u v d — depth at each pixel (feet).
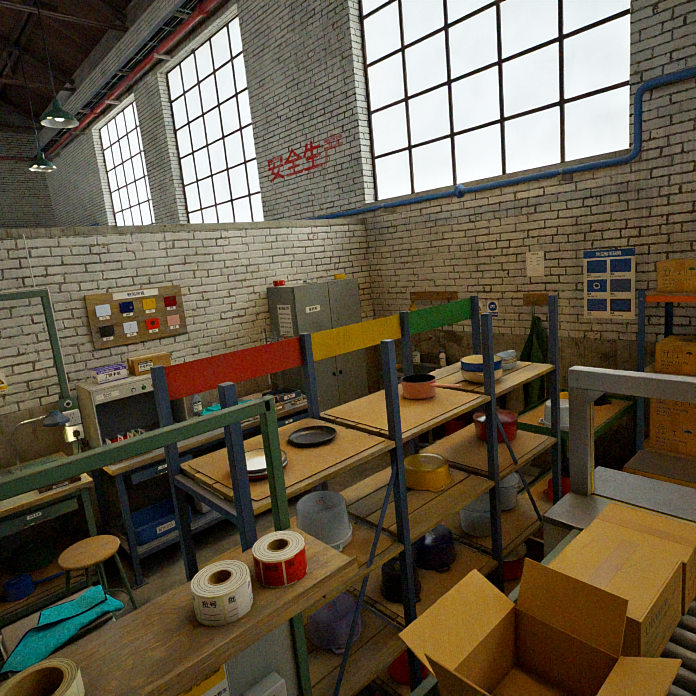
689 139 10.360
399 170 16.792
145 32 26.942
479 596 4.418
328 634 6.110
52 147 42.930
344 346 7.232
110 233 11.931
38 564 10.274
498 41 13.394
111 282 12.032
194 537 12.483
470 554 7.718
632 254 11.540
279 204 21.140
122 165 34.160
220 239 13.899
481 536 8.127
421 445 15.455
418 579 7.001
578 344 12.888
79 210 41.551
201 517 11.969
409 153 16.261
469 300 9.313
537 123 13.131
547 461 14.198
